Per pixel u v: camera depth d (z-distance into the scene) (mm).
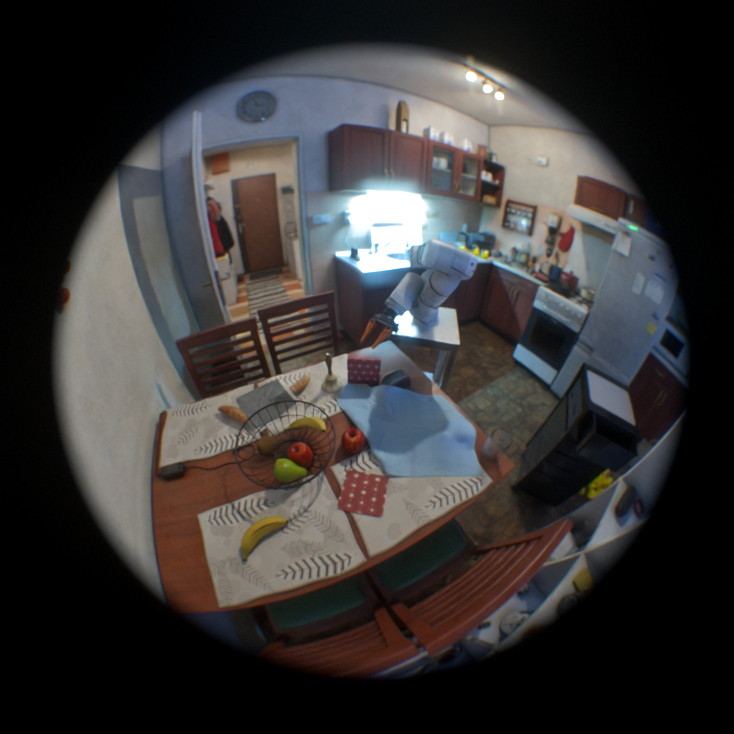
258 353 1059
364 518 542
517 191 1995
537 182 1722
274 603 469
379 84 1167
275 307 1067
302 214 1735
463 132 1766
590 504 598
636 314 955
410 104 1398
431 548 655
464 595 335
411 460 676
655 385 975
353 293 1991
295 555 450
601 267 1458
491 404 1811
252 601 330
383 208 2030
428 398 884
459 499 575
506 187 2090
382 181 1589
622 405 701
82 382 336
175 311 1303
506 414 1723
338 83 1065
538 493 1065
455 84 987
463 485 609
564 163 1322
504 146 1799
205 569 365
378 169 1510
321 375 975
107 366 486
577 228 1573
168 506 478
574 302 1545
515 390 1933
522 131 1484
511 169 1905
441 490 602
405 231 2261
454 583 451
